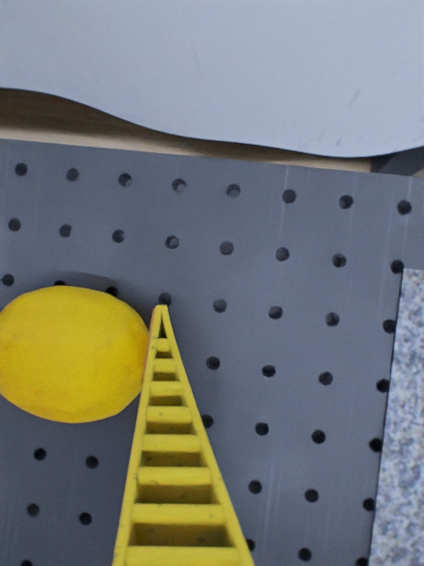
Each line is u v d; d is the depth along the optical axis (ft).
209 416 0.747
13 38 0.546
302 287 0.698
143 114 0.661
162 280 0.716
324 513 0.692
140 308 0.718
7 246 0.737
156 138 1.829
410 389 0.674
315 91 0.501
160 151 1.827
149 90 0.562
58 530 0.726
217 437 0.706
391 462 0.676
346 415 0.691
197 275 0.711
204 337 0.710
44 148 0.734
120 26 0.424
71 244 0.729
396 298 0.686
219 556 0.350
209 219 0.711
